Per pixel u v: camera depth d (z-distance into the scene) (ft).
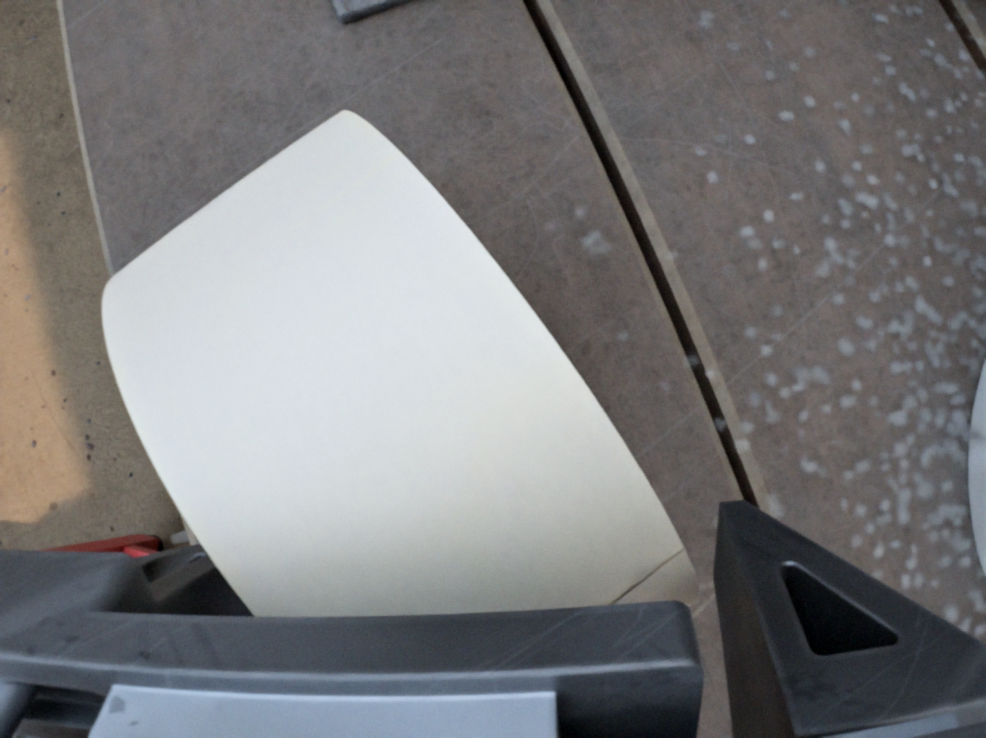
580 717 0.193
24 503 3.393
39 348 3.497
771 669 0.275
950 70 0.737
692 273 0.697
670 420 0.676
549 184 0.702
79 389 3.474
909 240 0.706
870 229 0.707
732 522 0.356
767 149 0.716
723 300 0.694
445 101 0.712
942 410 0.683
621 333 0.685
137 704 0.192
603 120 0.721
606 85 0.722
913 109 0.728
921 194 0.714
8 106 3.675
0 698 0.201
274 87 0.712
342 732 0.182
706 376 0.698
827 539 0.665
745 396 0.682
